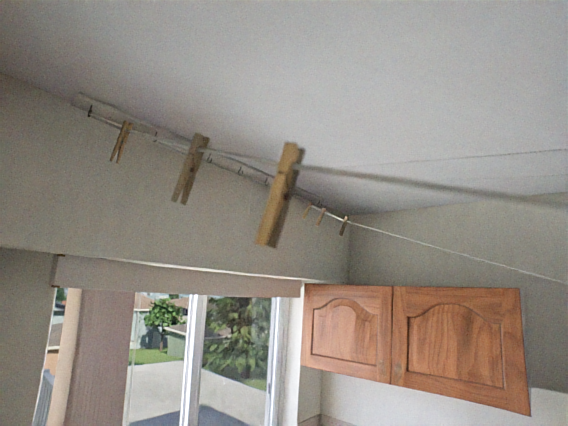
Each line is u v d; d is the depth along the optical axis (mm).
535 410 1122
